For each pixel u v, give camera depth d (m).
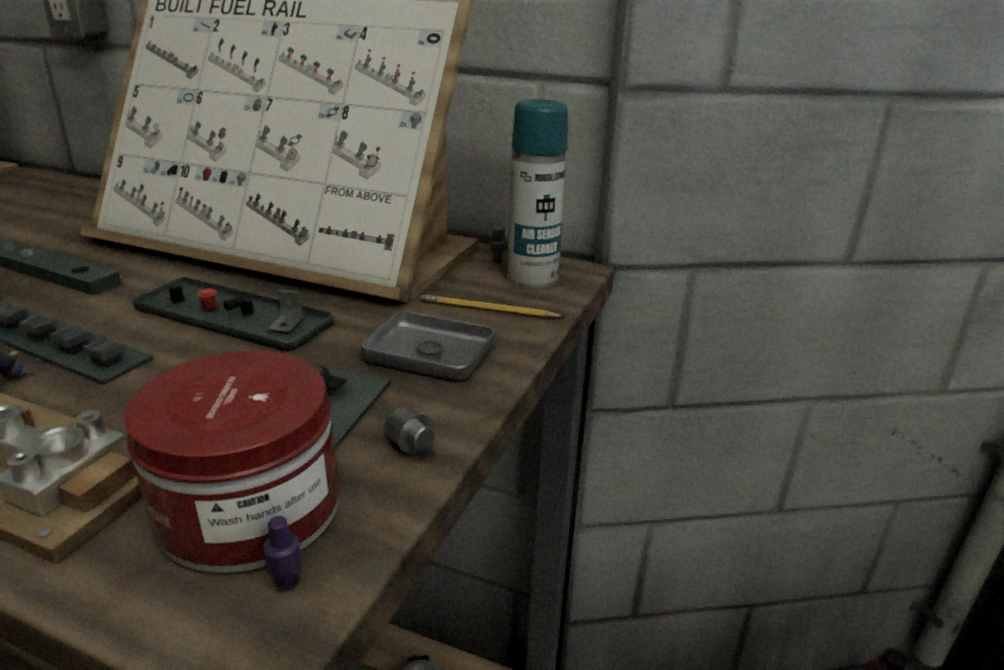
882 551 1.137
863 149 0.796
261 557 0.395
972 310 0.929
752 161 0.786
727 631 1.181
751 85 0.745
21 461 0.408
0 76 1.111
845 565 1.140
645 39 0.709
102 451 0.445
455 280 0.775
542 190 0.709
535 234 0.731
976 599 1.236
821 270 0.868
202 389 0.410
